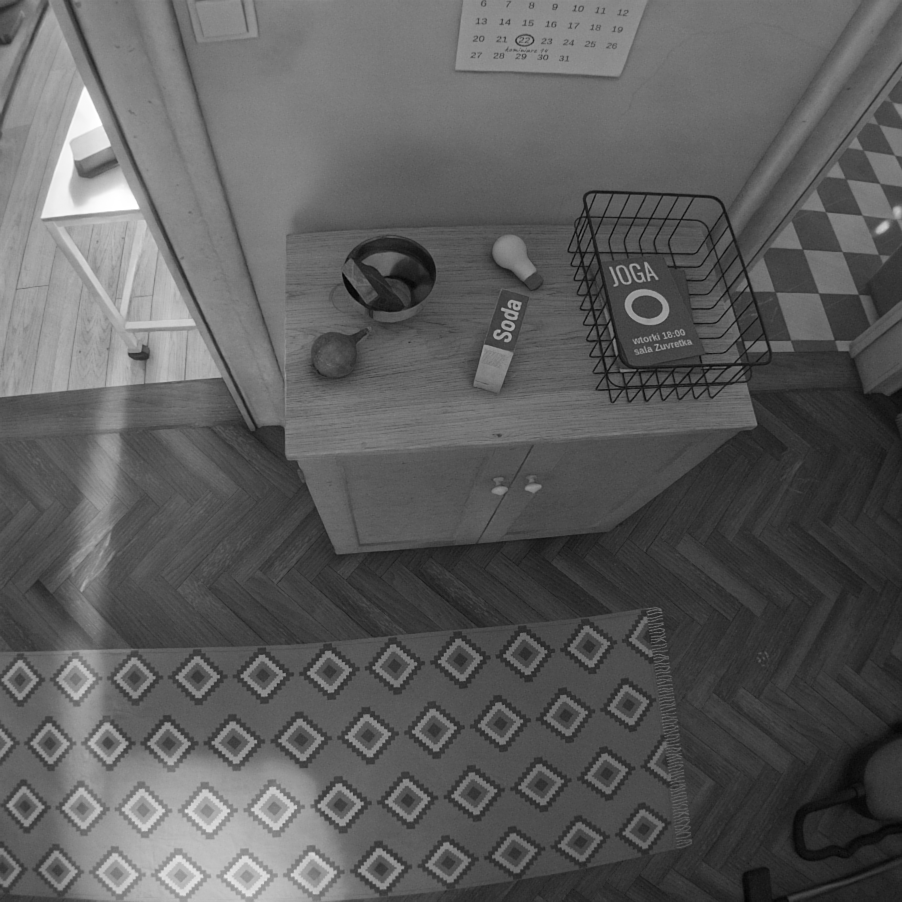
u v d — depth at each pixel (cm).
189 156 91.0
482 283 113.7
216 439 193.4
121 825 154.5
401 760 168.5
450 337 109.6
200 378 199.2
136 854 152.4
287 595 180.8
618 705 178.2
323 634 178.3
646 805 169.4
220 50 77.3
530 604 186.2
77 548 178.5
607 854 164.3
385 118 93.6
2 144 224.7
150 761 161.3
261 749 165.9
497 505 144.9
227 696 169.5
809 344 225.0
